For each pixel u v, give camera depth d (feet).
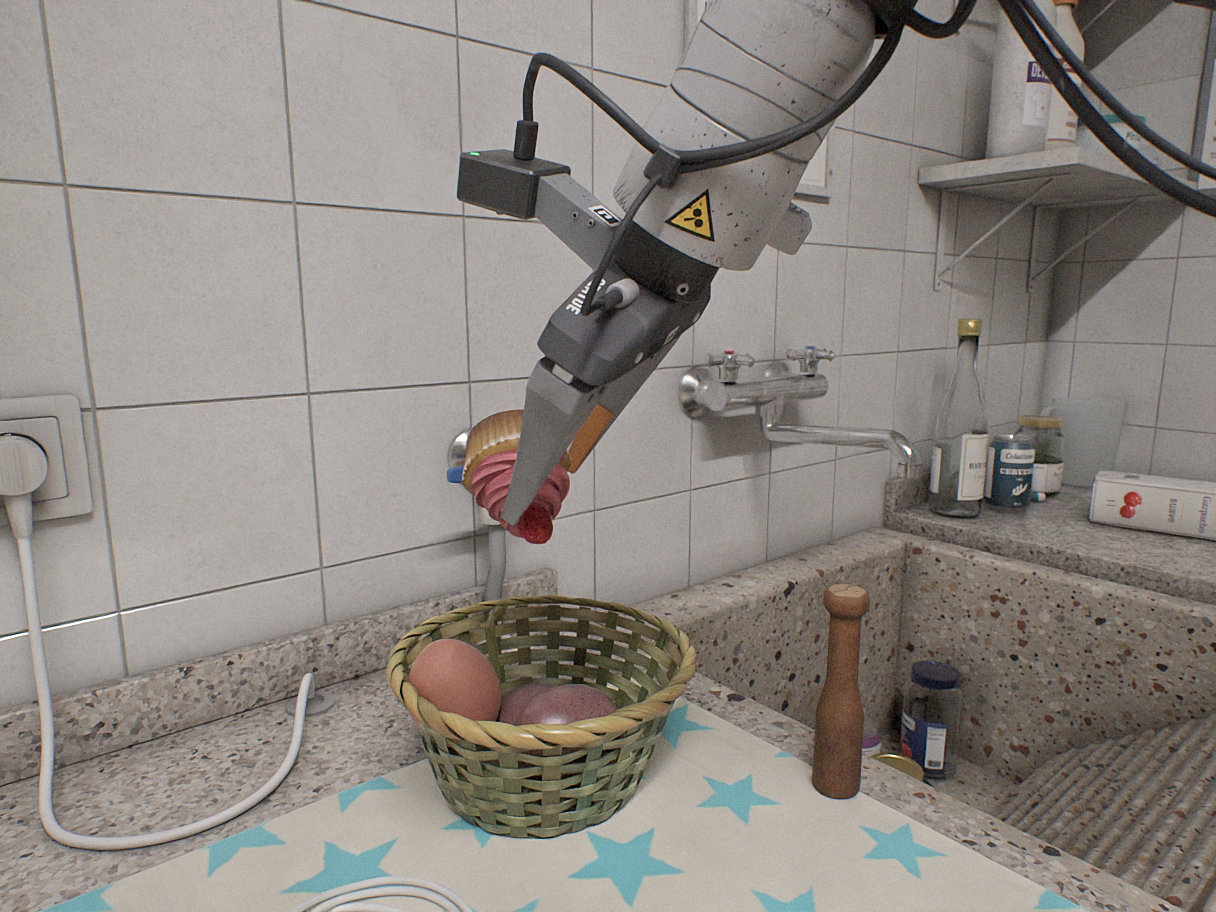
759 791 1.719
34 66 1.645
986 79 4.114
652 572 3.047
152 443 1.885
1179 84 4.380
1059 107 3.797
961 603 3.611
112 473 1.841
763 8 0.955
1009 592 3.434
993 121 3.591
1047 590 3.310
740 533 3.356
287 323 2.044
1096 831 2.296
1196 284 4.430
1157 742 2.848
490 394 2.466
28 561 1.691
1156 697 3.044
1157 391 4.637
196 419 1.939
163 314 1.861
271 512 2.087
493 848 1.541
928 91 3.784
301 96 1.986
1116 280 4.730
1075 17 4.673
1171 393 4.585
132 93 1.760
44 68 1.656
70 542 1.807
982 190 4.053
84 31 1.690
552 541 2.711
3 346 1.679
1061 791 2.804
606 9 2.535
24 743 1.763
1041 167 3.399
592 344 1.094
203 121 1.857
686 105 1.044
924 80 3.749
